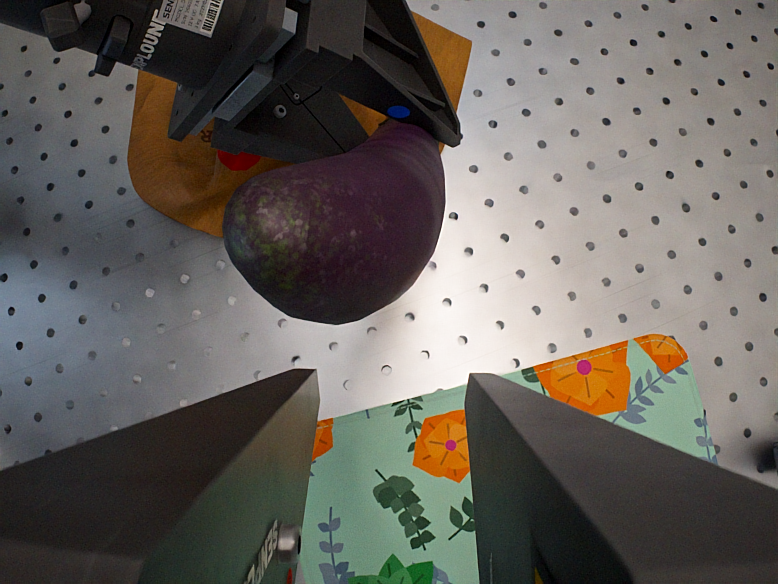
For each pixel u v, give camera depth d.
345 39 0.200
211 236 0.372
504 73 0.390
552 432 0.074
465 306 0.361
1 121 0.393
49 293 0.368
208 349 0.366
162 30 0.193
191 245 0.372
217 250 0.371
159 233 0.374
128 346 0.360
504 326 0.358
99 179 0.382
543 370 0.348
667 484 0.053
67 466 0.054
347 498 0.337
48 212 0.379
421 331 0.358
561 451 0.065
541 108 0.384
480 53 0.393
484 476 0.099
